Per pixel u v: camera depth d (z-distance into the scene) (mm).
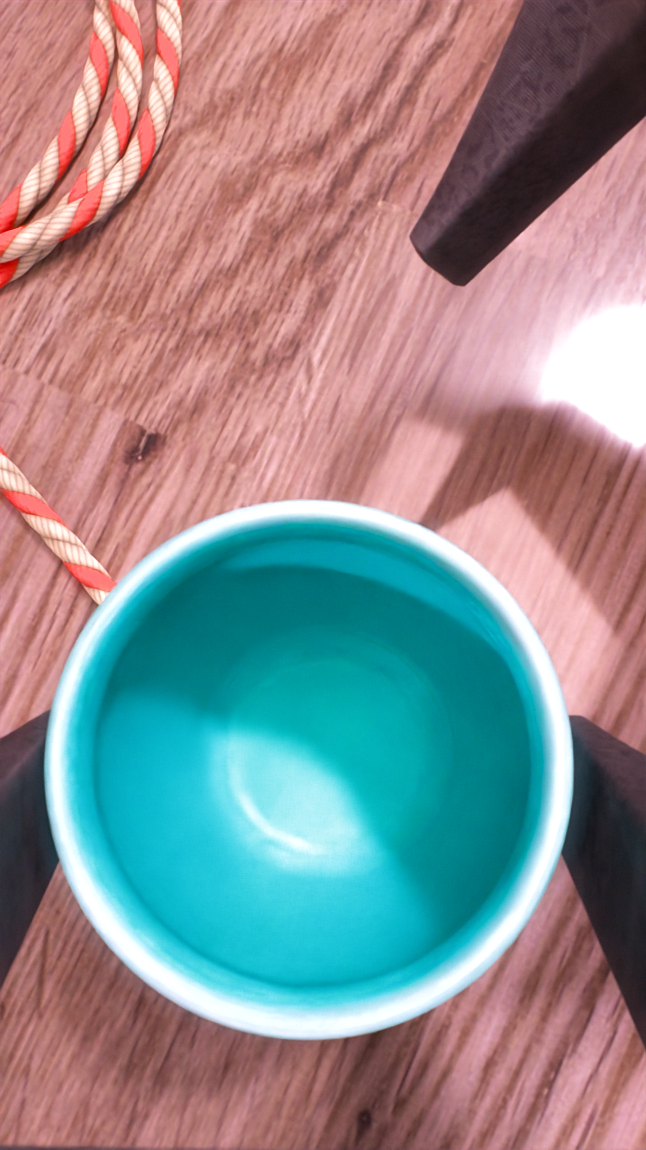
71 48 273
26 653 242
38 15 276
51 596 244
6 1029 226
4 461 244
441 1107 213
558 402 240
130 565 243
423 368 245
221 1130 217
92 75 262
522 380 242
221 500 244
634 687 226
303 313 251
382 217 254
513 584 233
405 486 240
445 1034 216
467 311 247
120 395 252
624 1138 209
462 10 263
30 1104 222
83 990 226
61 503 248
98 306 257
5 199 266
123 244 260
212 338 252
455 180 125
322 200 256
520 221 139
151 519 245
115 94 261
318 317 250
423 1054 216
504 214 134
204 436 248
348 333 249
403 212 254
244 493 244
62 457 251
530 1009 215
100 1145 219
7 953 110
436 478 240
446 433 241
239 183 260
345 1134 214
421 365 245
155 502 246
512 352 244
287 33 267
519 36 119
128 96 259
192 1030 222
